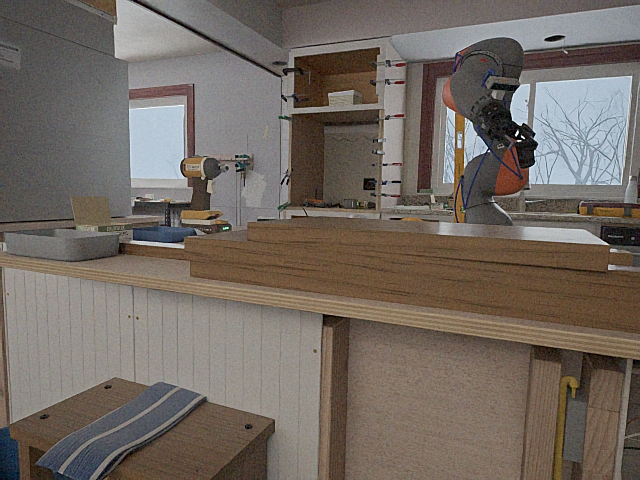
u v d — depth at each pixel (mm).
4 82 1245
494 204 1698
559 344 430
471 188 1621
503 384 750
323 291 557
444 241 483
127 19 3578
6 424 1325
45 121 1360
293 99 3339
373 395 850
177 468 675
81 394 908
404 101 3585
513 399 746
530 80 3325
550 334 433
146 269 695
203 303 877
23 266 759
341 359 824
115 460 678
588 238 480
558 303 450
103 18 1523
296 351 800
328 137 3962
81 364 1044
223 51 4329
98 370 1021
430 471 817
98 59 1515
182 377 918
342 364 831
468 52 1500
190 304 891
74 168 1460
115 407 857
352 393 867
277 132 4168
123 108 1624
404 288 514
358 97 3387
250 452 754
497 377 753
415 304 510
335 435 822
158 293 924
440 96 3591
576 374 704
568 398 650
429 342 796
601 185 3201
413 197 3680
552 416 641
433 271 496
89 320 1018
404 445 833
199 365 896
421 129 3605
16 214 1299
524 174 1594
